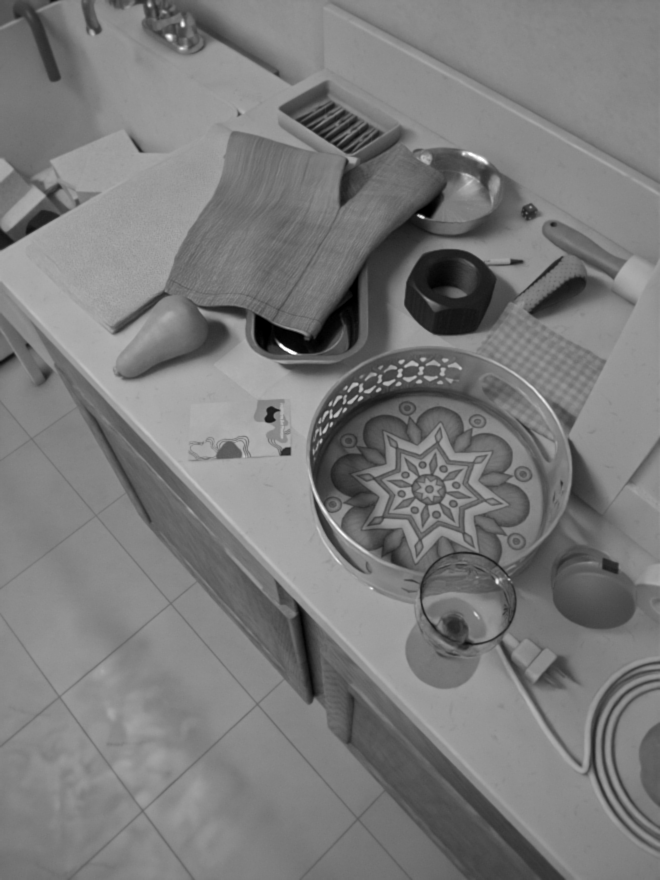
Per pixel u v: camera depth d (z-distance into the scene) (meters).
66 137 1.576
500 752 0.624
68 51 1.461
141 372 0.830
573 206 0.953
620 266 0.868
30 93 1.459
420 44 0.999
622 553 0.717
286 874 1.355
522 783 0.611
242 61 1.262
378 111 1.050
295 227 0.898
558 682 0.643
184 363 0.850
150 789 1.437
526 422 0.788
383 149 1.036
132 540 1.720
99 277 0.893
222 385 0.832
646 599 0.664
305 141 1.047
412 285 0.841
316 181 0.912
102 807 1.420
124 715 1.512
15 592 1.657
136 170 1.392
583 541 0.725
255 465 0.777
